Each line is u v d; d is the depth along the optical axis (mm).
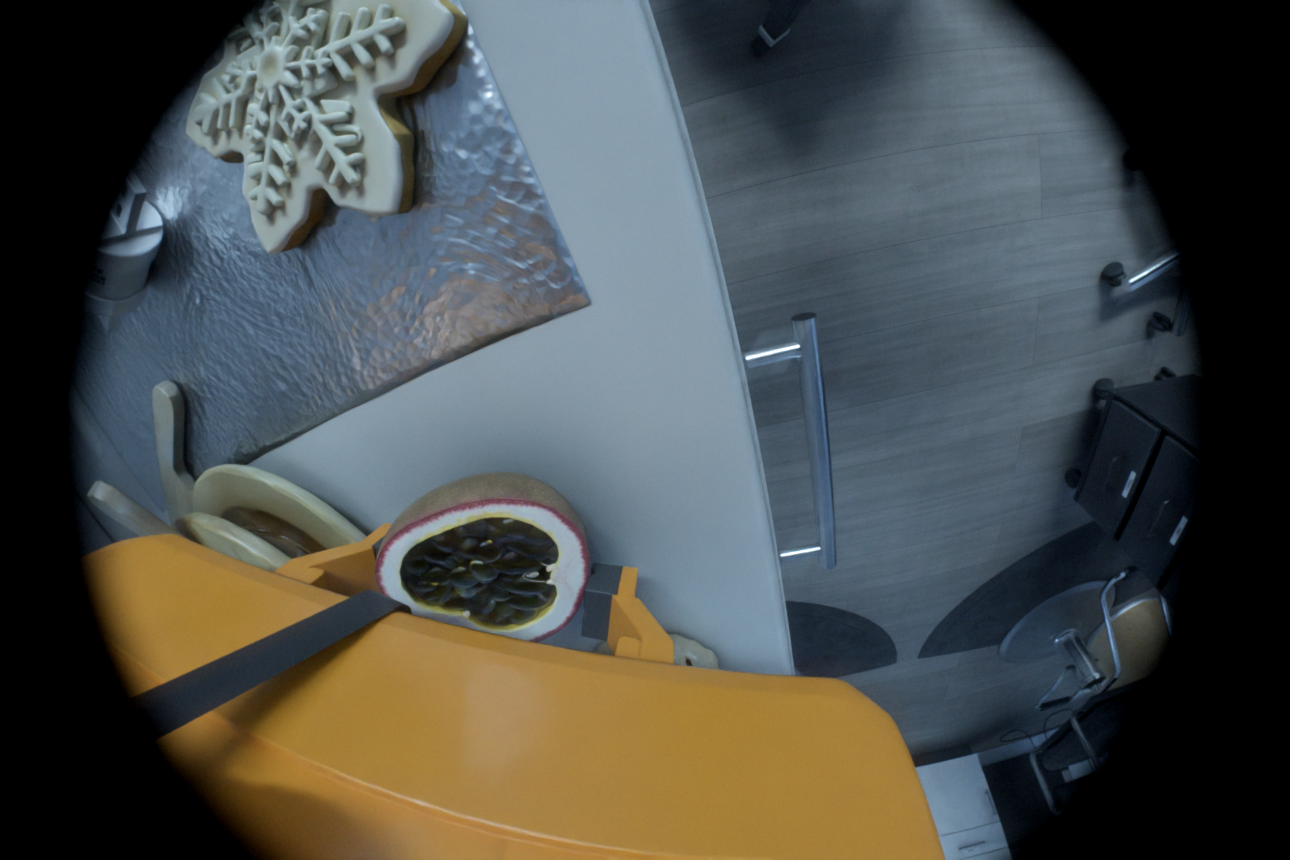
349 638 71
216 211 92
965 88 580
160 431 133
